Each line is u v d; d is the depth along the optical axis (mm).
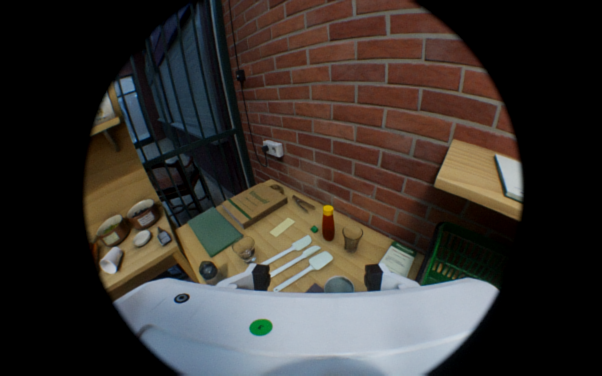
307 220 911
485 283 70
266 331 61
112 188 788
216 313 69
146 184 937
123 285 942
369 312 70
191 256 755
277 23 667
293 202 1045
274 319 68
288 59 734
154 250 721
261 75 905
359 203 833
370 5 406
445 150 475
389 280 110
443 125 449
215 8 821
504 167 273
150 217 845
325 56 609
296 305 77
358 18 455
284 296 84
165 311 65
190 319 63
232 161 1835
